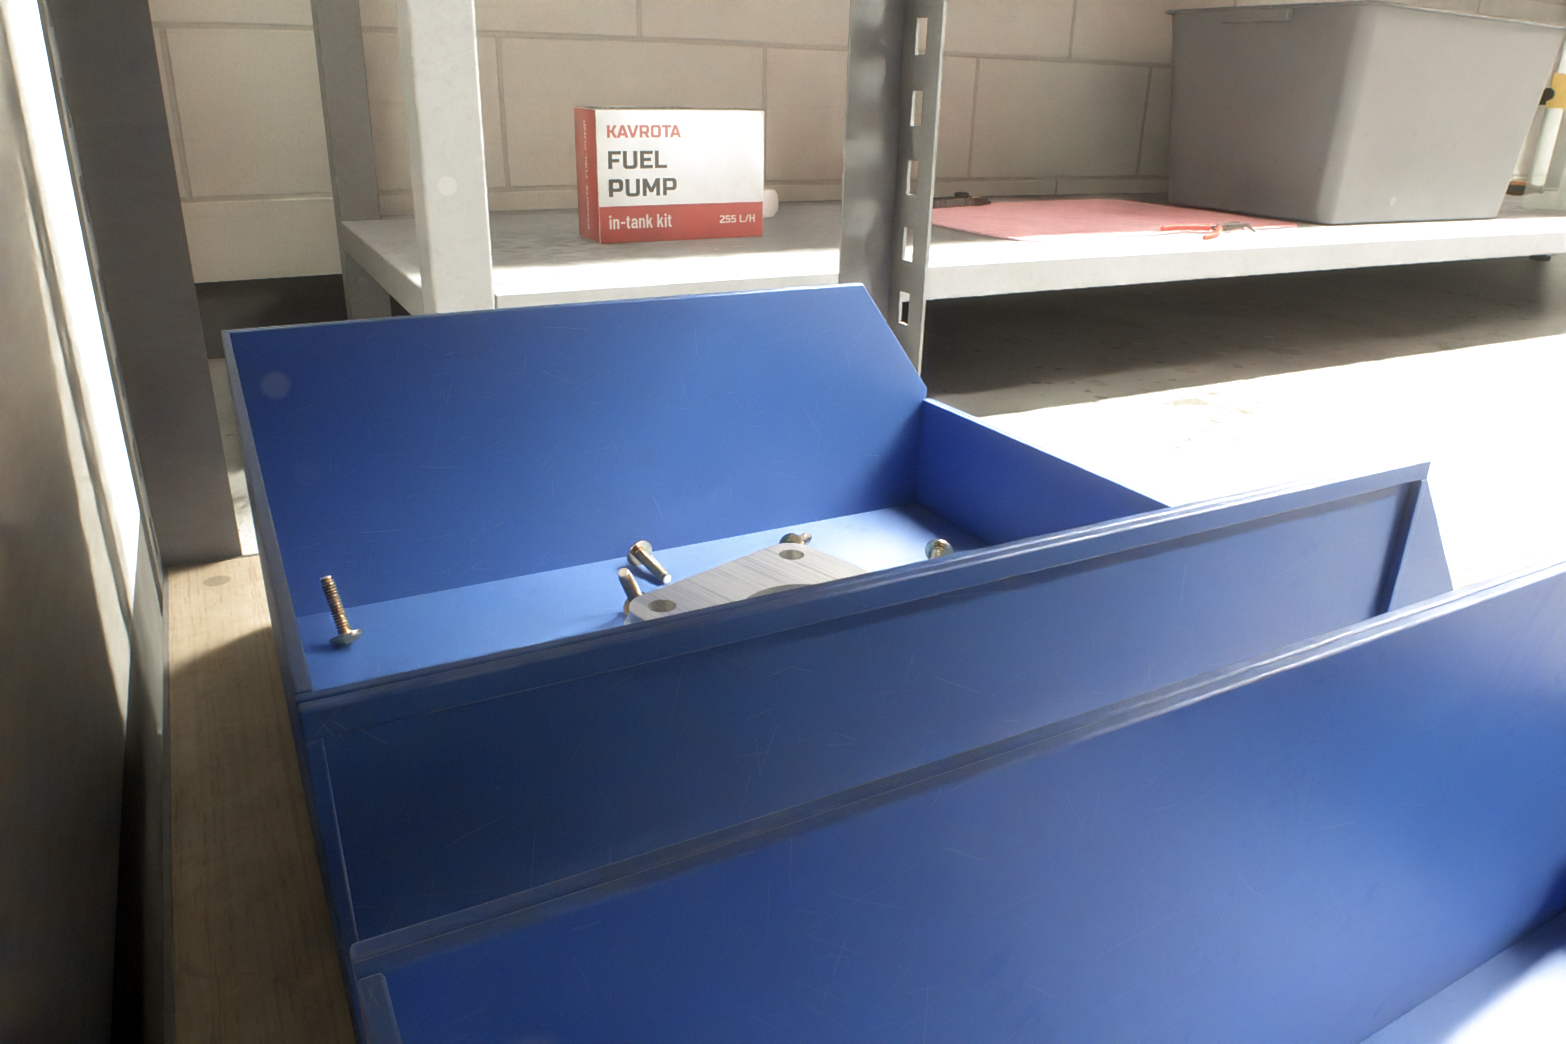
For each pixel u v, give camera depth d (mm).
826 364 545
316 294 1419
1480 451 1135
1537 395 1370
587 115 1128
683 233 1197
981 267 1097
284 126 1332
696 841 138
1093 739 163
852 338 547
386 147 1397
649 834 210
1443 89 1533
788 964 148
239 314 1382
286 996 273
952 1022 172
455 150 818
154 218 460
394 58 1365
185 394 490
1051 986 183
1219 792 187
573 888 129
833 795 148
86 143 438
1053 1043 190
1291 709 189
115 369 446
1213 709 177
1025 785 159
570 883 130
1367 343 1641
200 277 1346
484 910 125
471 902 195
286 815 341
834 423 560
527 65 1445
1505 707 234
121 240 457
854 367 553
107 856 329
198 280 1346
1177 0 1933
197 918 297
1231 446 1128
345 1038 261
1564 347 1663
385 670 420
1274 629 291
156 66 441
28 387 338
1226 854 196
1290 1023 237
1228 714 179
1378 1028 265
